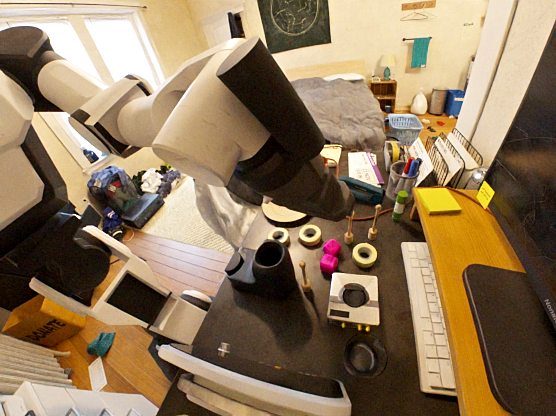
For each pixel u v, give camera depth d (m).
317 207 0.243
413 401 0.212
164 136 0.113
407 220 0.473
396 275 0.372
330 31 2.649
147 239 1.731
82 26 1.625
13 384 0.463
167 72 2.768
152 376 0.830
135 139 0.226
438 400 0.204
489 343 0.175
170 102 0.184
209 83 0.123
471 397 0.151
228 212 0.908
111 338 1.007
